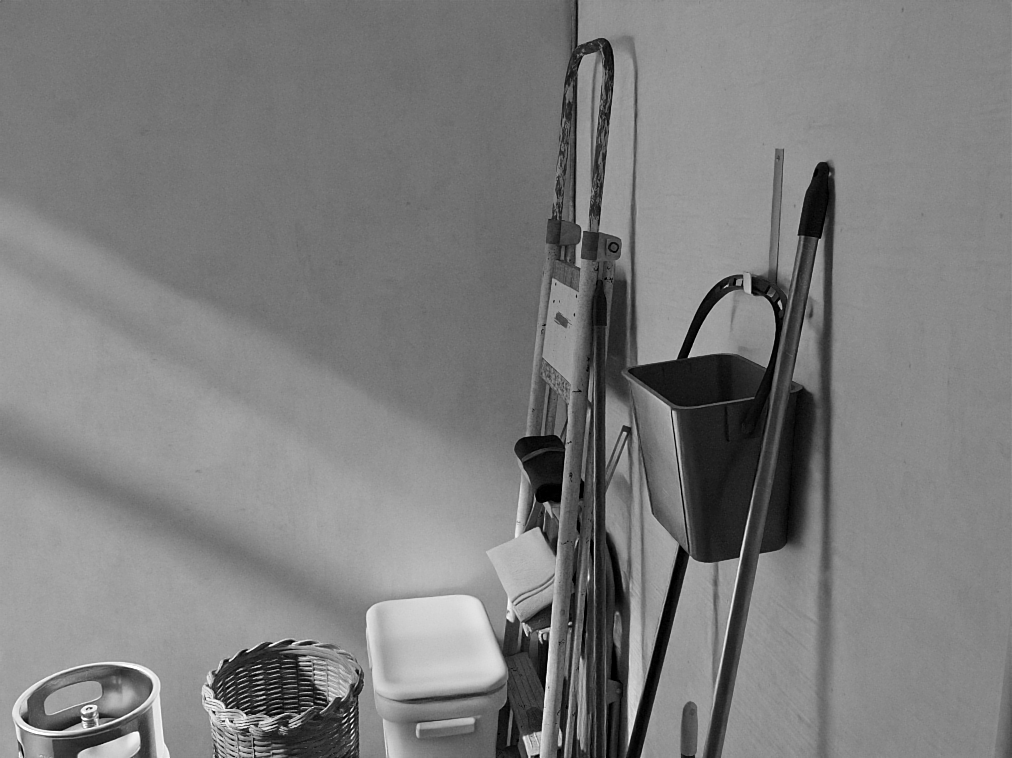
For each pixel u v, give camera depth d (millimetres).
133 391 2234
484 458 2424
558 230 2158
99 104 2091
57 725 2261
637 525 1958
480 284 2328
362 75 2176
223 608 2385
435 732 2047
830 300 1182
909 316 1025
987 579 922
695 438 1234
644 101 1806
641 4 1796
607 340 1921
